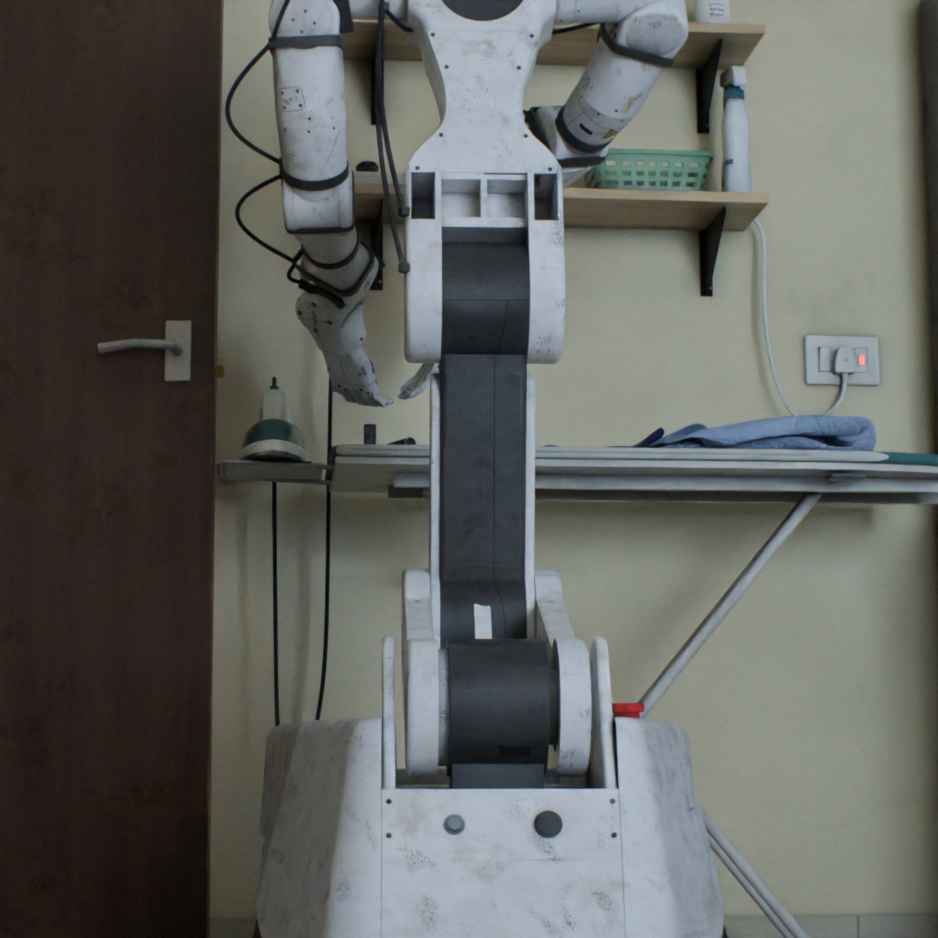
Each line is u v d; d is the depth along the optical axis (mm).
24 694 3425
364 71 3839
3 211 3537
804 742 3735
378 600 3711
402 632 2750
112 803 3395
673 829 2396
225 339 3752
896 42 3928
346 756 2374
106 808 3395
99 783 3401
